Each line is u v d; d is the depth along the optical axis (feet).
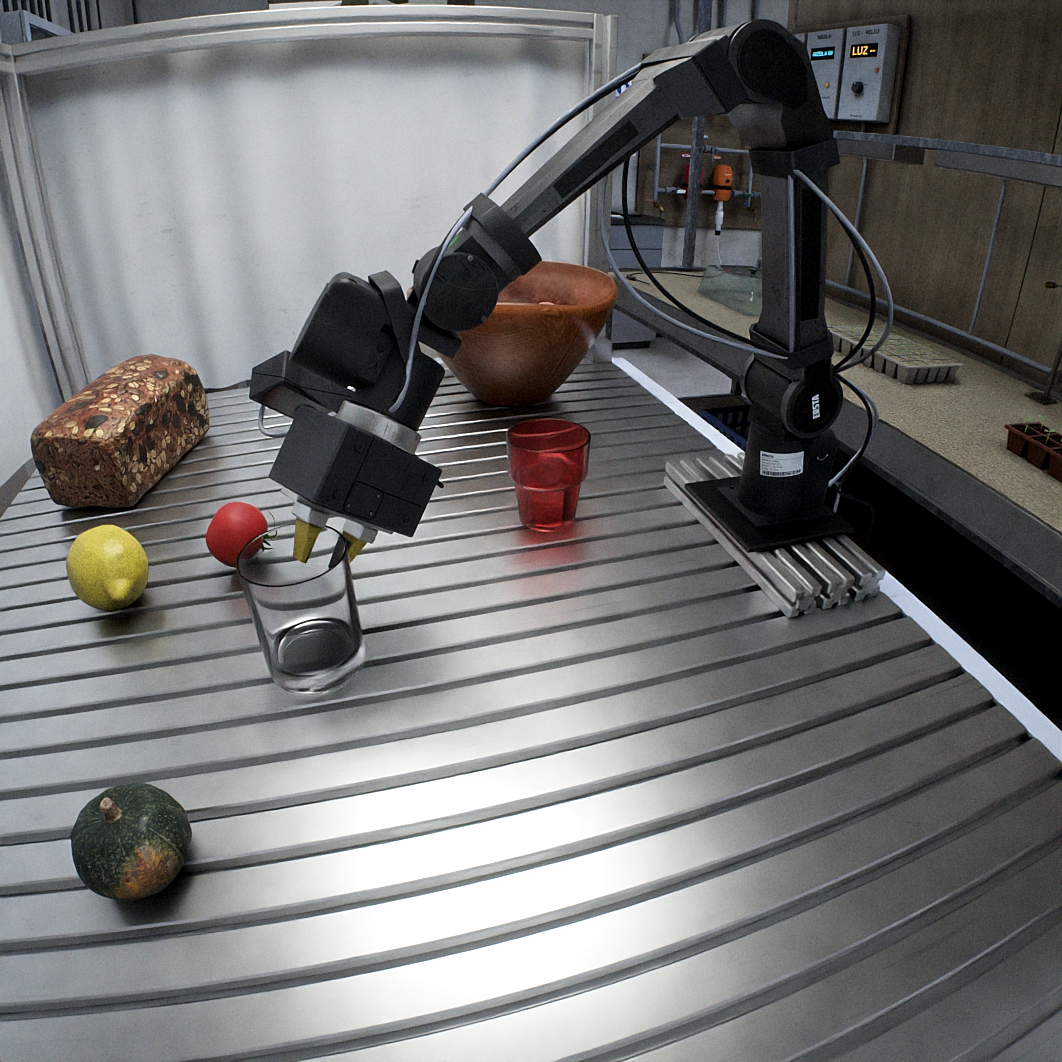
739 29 1.229
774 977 1.001
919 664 1.664
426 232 3.383
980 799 1.284
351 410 1.523
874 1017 0.925
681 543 2.164
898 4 5.500
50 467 2.196
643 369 12.867
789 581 1.822
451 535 2.196
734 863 1.242
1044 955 0.966
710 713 1.594
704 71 1.258
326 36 2.581
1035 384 5.145
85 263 2.904
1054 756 1.364
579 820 1.296
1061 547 2.940
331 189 3.078
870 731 1.475
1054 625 5.205
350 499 1.497
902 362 4.901
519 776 1.391
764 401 1.923
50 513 2.305
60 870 1.109
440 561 2.075
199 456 2.711
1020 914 1.044
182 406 2.630
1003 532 3.296
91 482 2.233
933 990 0.979
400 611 1.858
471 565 2.051
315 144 2.950
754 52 1.258
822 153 1.447
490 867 1.212
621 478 2.540
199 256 3.055
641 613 1.894
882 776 1.361
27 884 1.075
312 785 1.349
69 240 2.827
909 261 6.419
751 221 14.948
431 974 1.017
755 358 1.961
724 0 11.816
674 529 2.236
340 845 1.254
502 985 1.005
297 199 3.098
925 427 4.175
